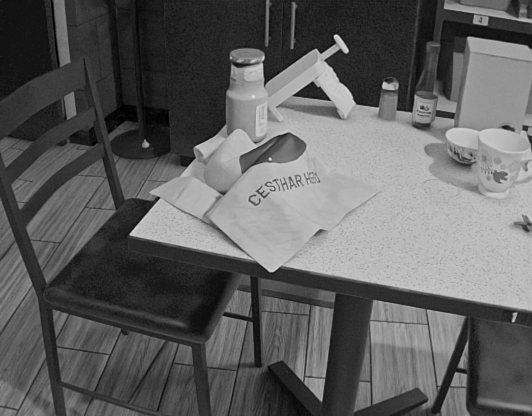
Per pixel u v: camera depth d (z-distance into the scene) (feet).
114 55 9.255
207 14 7.019
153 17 8.889
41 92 3.801
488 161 2.920
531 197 3.053
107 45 8.987
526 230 2.768
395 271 2.487
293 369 5.248
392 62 6.629
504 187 2.972
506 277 2.451
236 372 5.213
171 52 7.425
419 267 2.512
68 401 4.818
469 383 3.121
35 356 5.251
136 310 3.569
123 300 3.638
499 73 3.260
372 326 5.747
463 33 7.602
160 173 8.359
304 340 5.573
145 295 3.687
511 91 3.292
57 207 7.527
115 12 8.999
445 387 4.589
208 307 3.608
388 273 2.475
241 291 6.184
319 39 6.762
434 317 5.857
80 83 4.161
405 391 5.017
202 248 2.607
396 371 5.226
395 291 2.403
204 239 2.667
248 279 6.332
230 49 7.164
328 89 3.726
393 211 2.902
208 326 3.490
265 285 6.251
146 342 5.493
